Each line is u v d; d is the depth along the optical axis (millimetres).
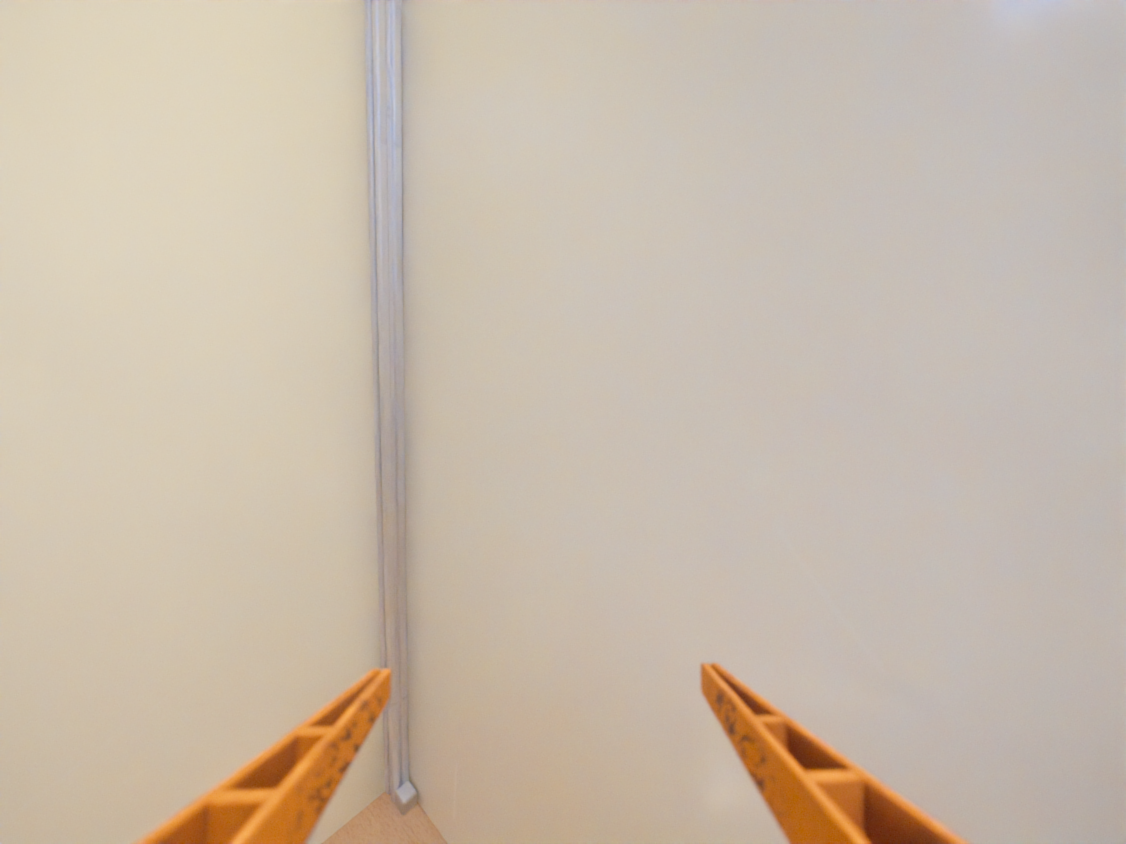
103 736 271
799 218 161
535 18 230
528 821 329
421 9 292
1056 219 120
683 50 181
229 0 249
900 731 161
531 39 233
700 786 222
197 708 310
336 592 378
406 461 383
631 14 194
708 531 202
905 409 148
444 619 374
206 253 264
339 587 380
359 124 317
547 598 282
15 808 245
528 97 240
